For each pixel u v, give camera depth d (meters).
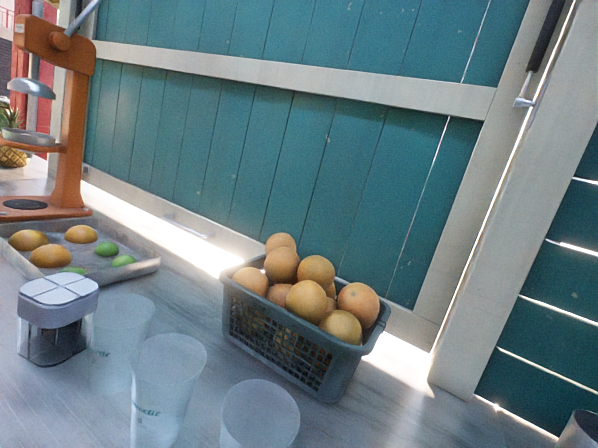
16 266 0.589
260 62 0.771
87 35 1.123
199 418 0.392
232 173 0.859
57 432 0.333
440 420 0.497
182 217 0.951
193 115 0.915
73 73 0.855
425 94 0.595
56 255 0.630
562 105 0.461
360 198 0.687
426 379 0.587
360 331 0.457
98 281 0.599
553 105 0.466
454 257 0.591
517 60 0.522
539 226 0.485
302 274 0.536
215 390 0.440
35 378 0.387
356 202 0.692
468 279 0.539
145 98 1.014
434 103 0.588
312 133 0.732
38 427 0.333
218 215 0.896
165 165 0.991
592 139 0.473
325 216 0.731
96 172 1.161
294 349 0.475
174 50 0.914
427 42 0.598
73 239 0.748
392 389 0.540
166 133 0.978
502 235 0.510
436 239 0.617
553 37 0.497
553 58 0.496
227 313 0.539
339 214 0.714
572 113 0.456
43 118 3.734
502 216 0.508
